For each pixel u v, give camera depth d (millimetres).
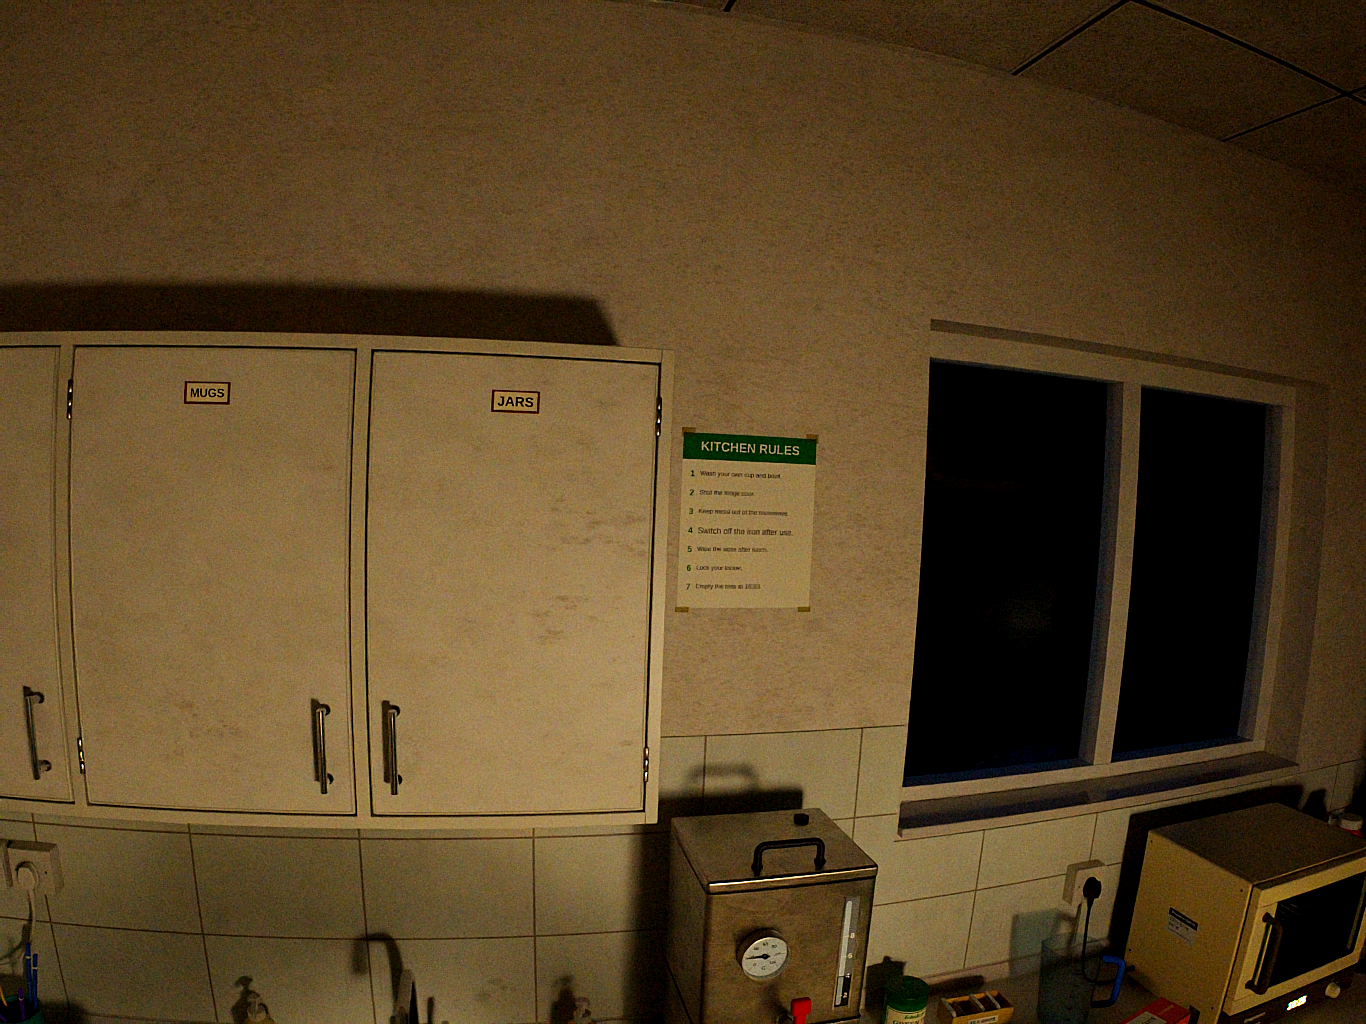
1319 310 1790
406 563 1032
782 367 1467
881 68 1473
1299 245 1763
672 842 1375
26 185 1137
